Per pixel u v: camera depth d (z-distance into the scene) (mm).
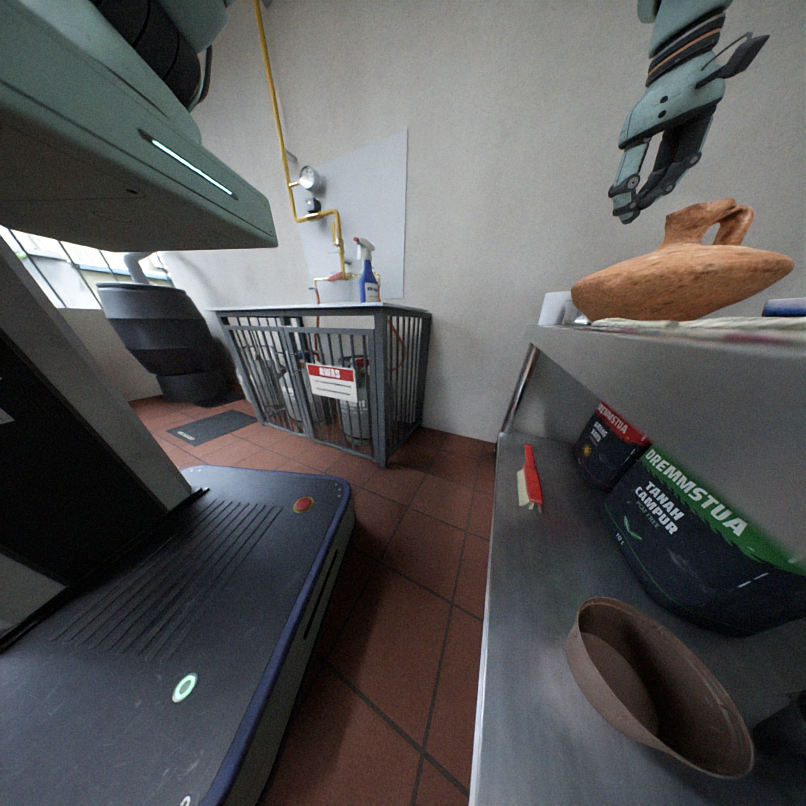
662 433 79
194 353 1544
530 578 394
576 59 523
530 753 234
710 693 227
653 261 246
